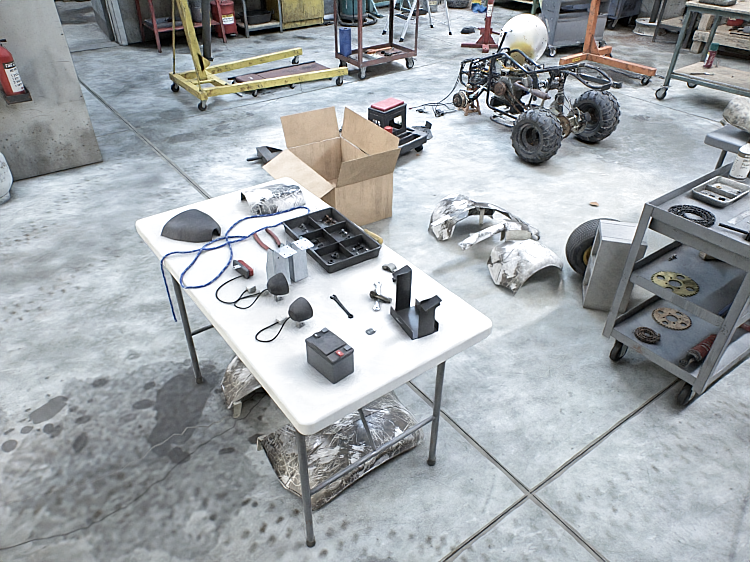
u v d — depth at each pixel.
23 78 3.710
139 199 3.783
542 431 2.265
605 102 4.323
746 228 2.066
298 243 1.698
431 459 2.112
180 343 2.664
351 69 6.143
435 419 1.984
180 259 1.894
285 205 2.152
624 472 2.119
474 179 4.050
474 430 2.265
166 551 1.872
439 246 3.344
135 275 3.097
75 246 3.322
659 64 6.269
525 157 4.206
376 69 6.148
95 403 2.372
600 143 4.561
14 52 3.620
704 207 2.190
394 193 3.876
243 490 2.048
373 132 3.553
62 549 1.880
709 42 5.359
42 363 2.559
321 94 5.493
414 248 3.326
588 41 5.989
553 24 6.354
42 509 1.994
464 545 1.900
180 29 6.610
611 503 2.018
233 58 6.436
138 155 4.338
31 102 3.796
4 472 2.112
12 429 2.268
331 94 5.494
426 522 1.952
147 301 2.916
